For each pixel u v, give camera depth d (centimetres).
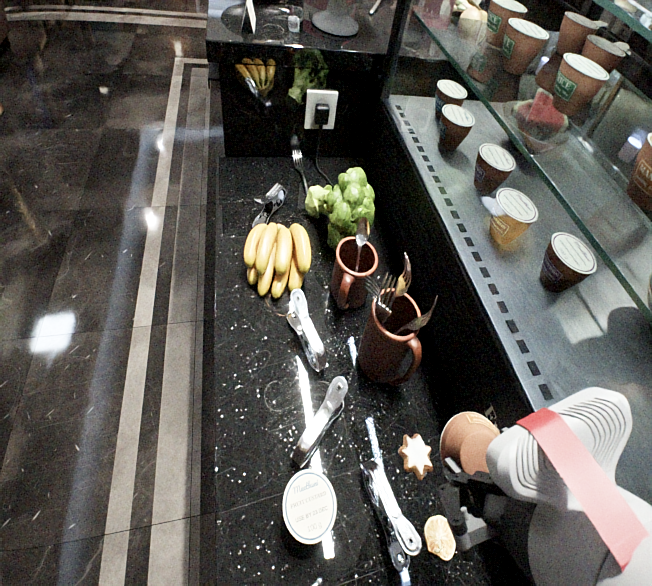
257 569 45.2
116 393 120.0
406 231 75.2
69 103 208.9
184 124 214.0
